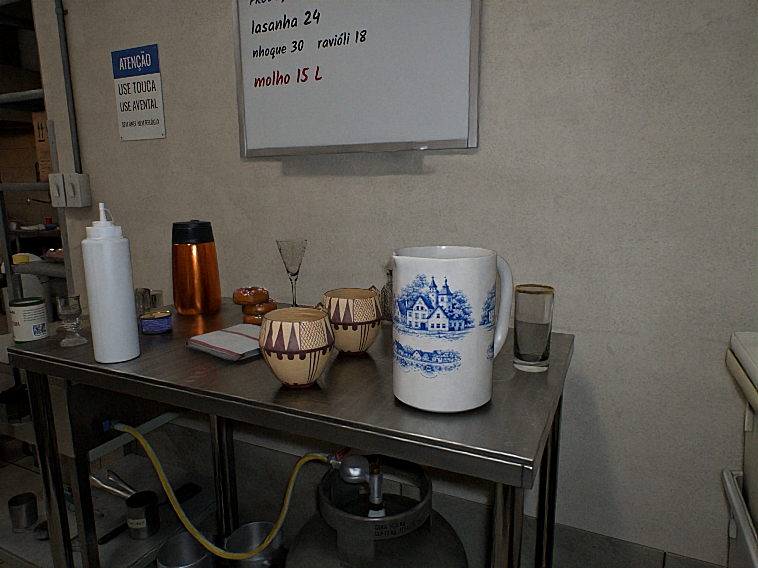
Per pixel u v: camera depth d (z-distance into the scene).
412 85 1.222
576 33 1.063
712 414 1.079
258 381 0.832
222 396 0.785
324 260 1.429
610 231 1.102
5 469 2.308
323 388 0.800
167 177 1.629
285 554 1.519
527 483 0.595
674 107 1.012
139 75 1.600
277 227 1.478
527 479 0.595
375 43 1.243
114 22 1.611
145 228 1.712
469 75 1.157
